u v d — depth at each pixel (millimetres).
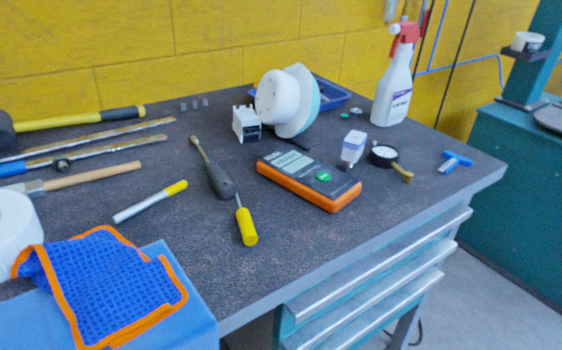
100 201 637
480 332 1513
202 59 1017
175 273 518
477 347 1458
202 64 1024
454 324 1536
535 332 1527
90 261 494
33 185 635
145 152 772
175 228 593
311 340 666
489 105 1694
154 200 630
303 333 675
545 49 1550
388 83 872
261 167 712
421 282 922
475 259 1845
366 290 762
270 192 684
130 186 676
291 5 1096
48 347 422
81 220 596
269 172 701
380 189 710
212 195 667
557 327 1552
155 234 580
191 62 1002
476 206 1802
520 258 1706
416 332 1497
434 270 956
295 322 592
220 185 644
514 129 1560
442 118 1965
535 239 1624
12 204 537
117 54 885
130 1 846
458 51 1621
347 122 939
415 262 833
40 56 798
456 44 1701
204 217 618
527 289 1693
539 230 1599
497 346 1466
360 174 749
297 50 1190
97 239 514
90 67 865
